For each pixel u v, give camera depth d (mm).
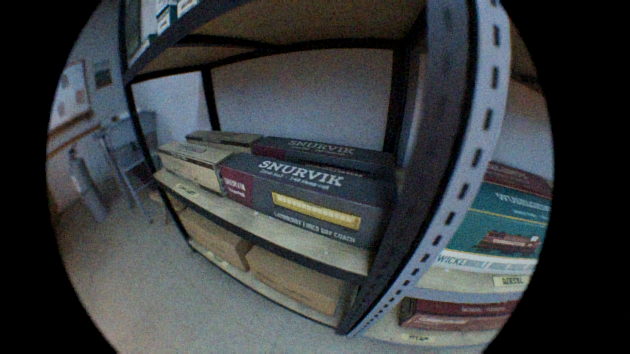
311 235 350
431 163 139
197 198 469
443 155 131
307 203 323
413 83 440
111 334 277
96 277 506
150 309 503
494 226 160
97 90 1287
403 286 229
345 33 405
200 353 400
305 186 319
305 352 451
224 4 153
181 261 791
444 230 158
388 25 291
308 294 478
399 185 482
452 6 71
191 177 518
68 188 1023
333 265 287
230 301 633
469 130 109
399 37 371
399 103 488
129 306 468
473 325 267
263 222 387
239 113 813
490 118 93
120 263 671
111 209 1107
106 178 1656
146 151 577
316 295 456
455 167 130
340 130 632
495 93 83
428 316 339
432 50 99
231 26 289
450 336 314
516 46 108
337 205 291
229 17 238
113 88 1530
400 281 227
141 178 1635
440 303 355
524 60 127
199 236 726
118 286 535
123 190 1082
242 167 395
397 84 465
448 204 145
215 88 810
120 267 647
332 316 506
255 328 535
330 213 307
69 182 1042
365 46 453
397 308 488
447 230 157
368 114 559
